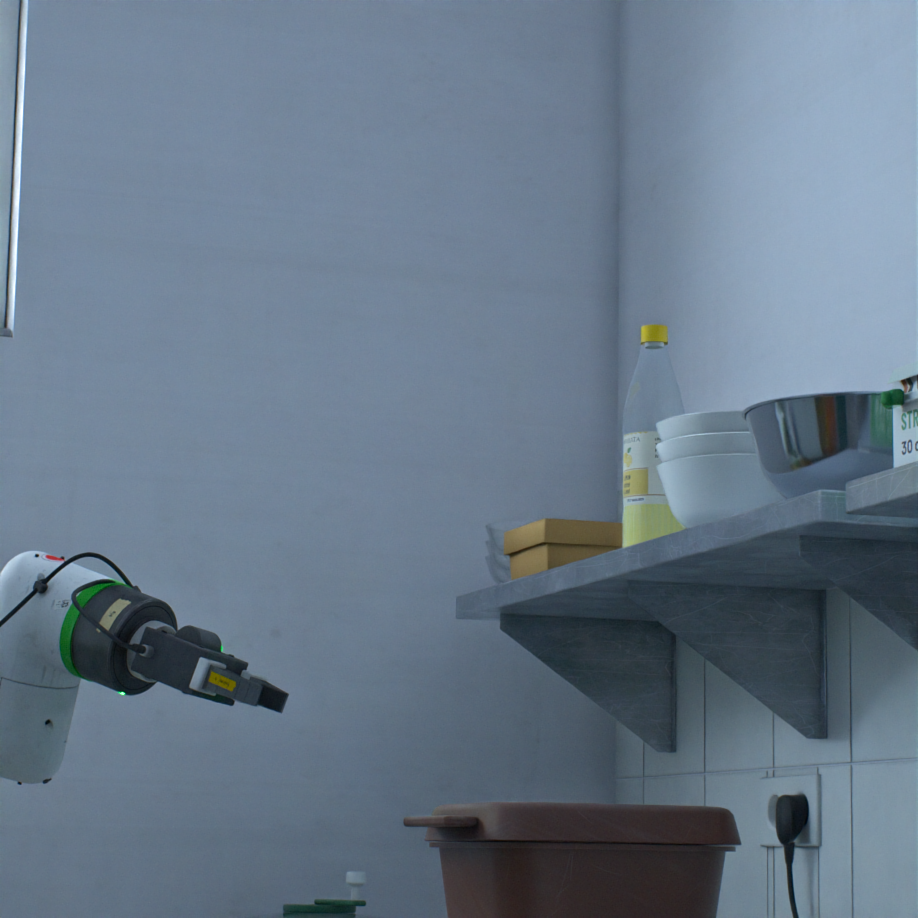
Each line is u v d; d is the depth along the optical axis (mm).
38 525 3300
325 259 3478
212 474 3383
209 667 2429
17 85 3442
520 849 1965
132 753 3294
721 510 2714
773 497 2706
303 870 3342
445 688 3441
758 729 3076
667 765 3331
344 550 3425
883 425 2450
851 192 2937
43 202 3366
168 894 3282
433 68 3571
